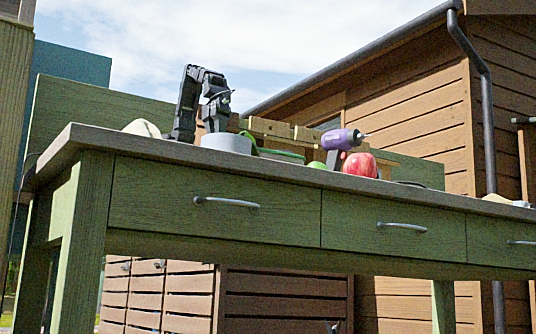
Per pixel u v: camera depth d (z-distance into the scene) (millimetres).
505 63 2999
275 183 1207
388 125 3282
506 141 2871
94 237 991
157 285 3429
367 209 1325
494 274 1649
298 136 1949
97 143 996
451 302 2119
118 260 4240
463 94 2823
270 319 2863
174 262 3251
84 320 955
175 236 1089
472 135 2733
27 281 1391
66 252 969
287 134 1922
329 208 1268
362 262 1414
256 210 1148
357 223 1301
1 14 1478
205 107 1289
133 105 1682
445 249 1431
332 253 1272
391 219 1357
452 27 2709
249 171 1146
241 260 1532
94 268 980
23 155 1712
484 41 2952
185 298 3027
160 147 1056
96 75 1880
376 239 1321
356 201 1312
